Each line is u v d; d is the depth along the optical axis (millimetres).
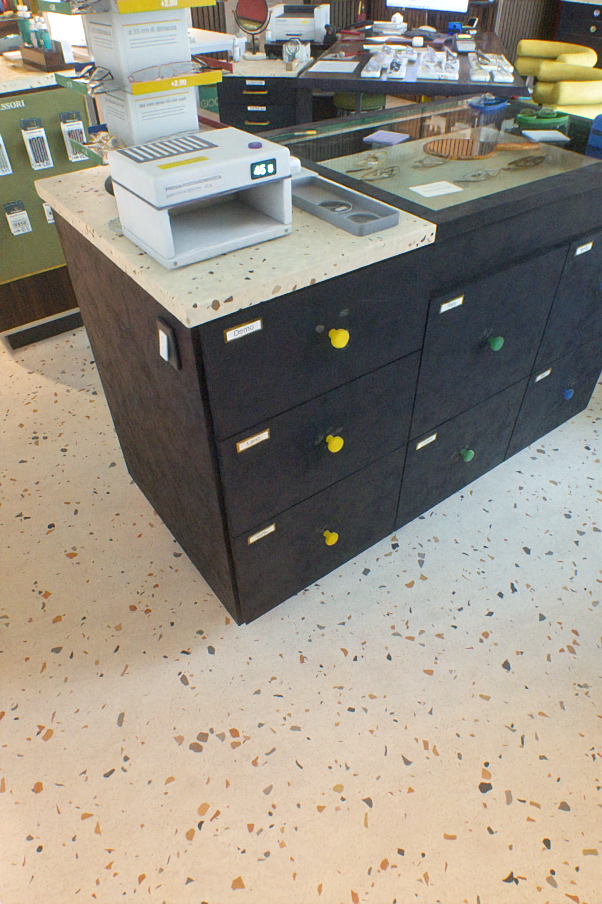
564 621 1358
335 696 1235
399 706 1217
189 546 1359
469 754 1141
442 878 985
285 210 840
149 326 905
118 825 1053
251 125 2866
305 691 1244
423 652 1308
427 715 1202
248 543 1087
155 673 1277
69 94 1839
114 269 936
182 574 1473
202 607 1401
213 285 758
